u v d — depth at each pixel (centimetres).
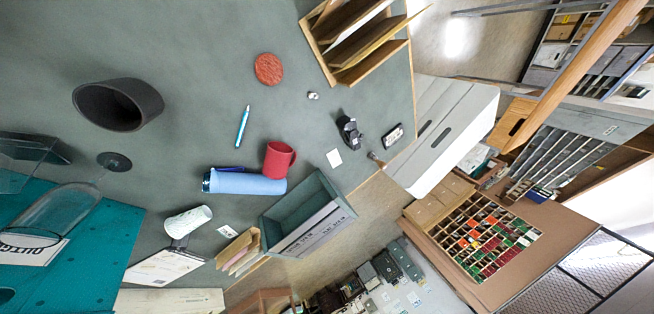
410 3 106.8
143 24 23.4
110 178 33.6
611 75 166.4
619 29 78.6
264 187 48.3
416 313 442.8
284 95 41.1
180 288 69.5
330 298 481.2
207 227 55.6
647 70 163.3
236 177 43.9
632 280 194.2
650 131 205.9
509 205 298.4
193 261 61.9
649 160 217.0
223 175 42.1
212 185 40.1
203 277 72.4
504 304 236.4
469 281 273.7
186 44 27.2
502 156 445.3
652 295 162.2
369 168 78.4
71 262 24.3
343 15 34.7
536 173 362.0
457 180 339.3
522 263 251.2
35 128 24.0
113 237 31.4
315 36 35.0
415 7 110.0
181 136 35.7
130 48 24.3
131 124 26.3
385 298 499.7
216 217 54.8
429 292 454.5
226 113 37.4
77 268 24.4
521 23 170.6
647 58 145.8
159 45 25.7
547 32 190.5
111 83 21.2
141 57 25.5
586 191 294.8
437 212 328.3
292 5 30.5
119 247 31.1
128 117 27.3
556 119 267.7
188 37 26.8
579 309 199.8
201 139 38.2
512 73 231.5
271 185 49.5
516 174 414.0
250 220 63.5
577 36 169.6
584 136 258.5
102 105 23.8
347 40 38.4
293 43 34.8
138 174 35.9
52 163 27.4
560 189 366.7
